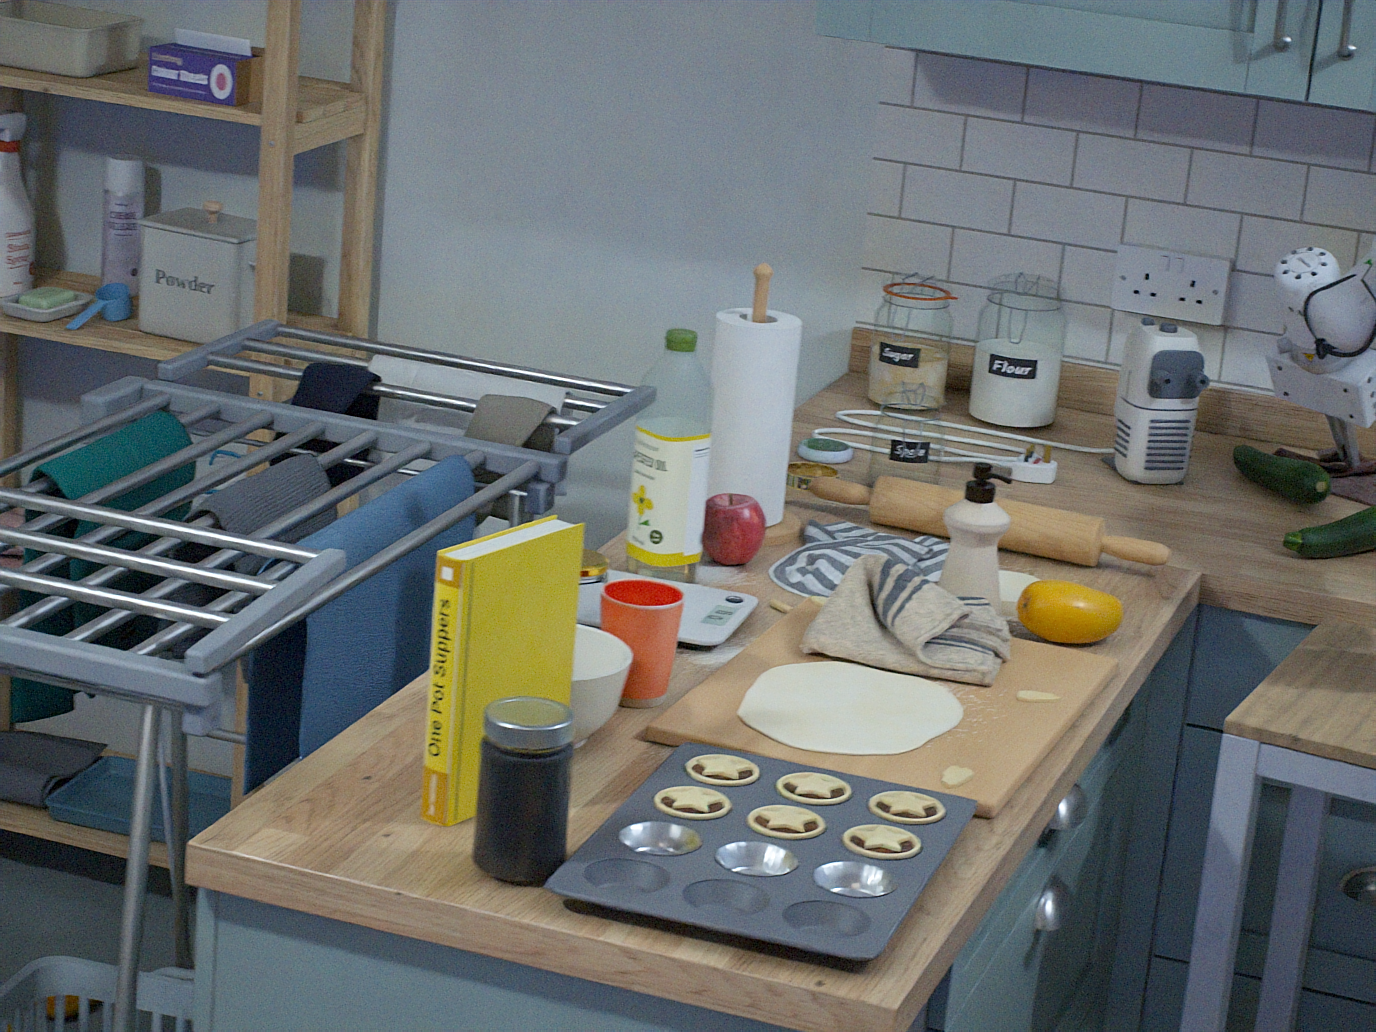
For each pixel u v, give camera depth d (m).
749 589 3.213
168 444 3.461
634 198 4.195
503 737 2.411
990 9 3.626
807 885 2.451
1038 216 4.011
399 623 3.322
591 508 4.334
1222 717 3.466
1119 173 3.961
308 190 4.359
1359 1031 3.505
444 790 2.541
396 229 4.328
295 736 3.268
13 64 4.151
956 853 2.590
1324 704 3.060
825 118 4.075
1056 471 3.707
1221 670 3.452
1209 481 3.765
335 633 3.162
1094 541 3.363
